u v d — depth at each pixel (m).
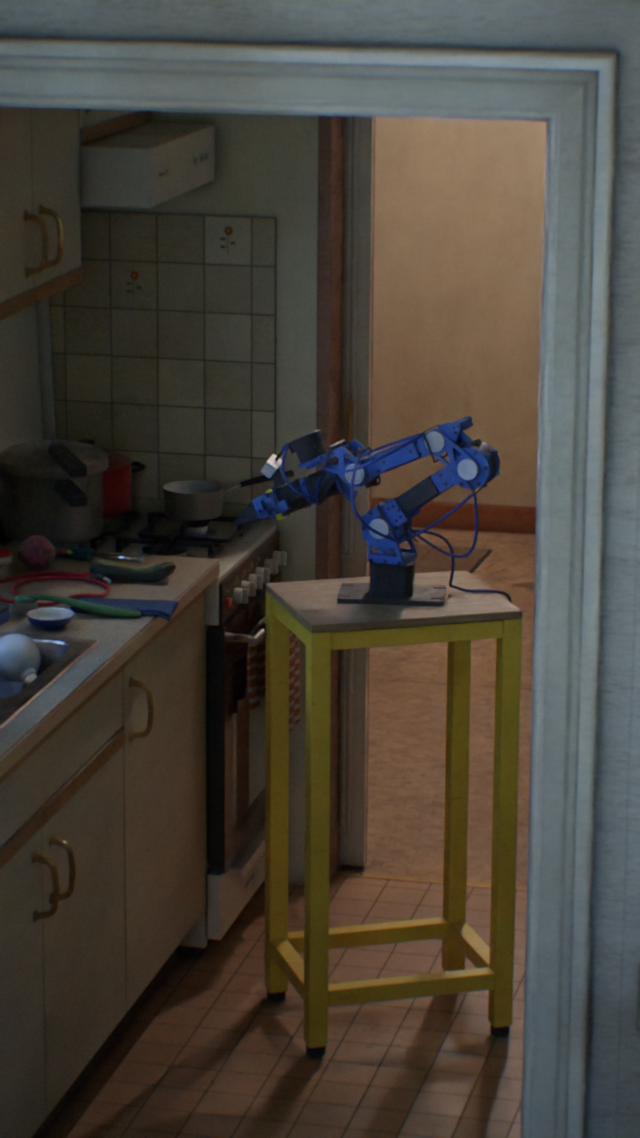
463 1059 5.925
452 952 6.292
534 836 3.295
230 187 6.525
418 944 6.529
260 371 6.602
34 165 5.771
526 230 10.045
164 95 3.190
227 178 6.522
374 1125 5.623
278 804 6.098
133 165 6.032
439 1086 5.798
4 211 5.615
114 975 5.730
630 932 3.313
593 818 3.276
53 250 5.918
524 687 8.460
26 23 3.219
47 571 6.048
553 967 3.327
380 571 5.865
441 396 10.250
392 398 10.291
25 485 6.281
